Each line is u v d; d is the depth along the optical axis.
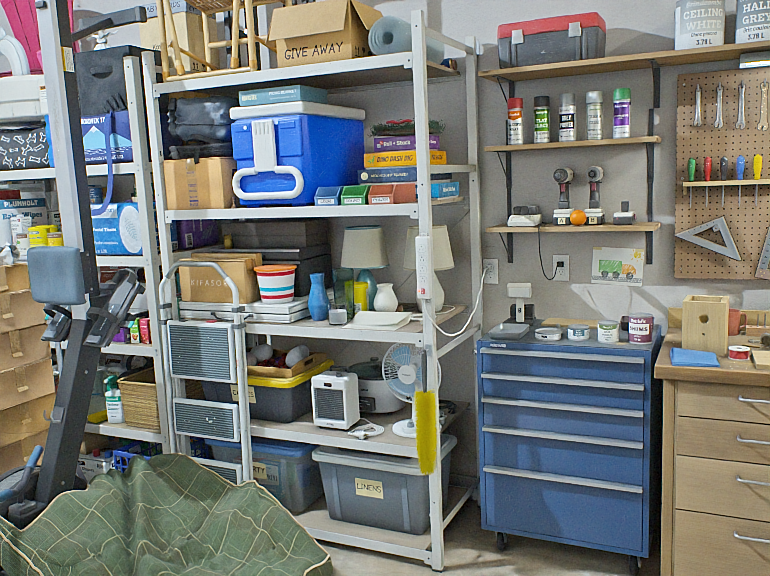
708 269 2.866
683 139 2.828
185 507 2.954
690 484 2.460
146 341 3.435
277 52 2.885
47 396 3.334
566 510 2.801
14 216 3.786
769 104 2.685
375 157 3.007
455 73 3.096
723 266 2.841
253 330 3.093
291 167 2.893
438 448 2.817
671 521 2.527
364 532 3.082
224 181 3.071
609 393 2.655
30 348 3.241
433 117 3.299
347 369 3.117
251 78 2.891
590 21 2.710
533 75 2.945
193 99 3.115
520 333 2.809
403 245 3.468
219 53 3.737
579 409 2.687
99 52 3.287
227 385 3.285
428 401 2.708
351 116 3.231
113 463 3.697
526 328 2.892
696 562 2.494
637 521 2.689
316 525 3.164
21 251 3.660
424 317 2.733
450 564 2.944
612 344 2.677
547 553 2.995
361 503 3.114
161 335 3.342
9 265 3.163
